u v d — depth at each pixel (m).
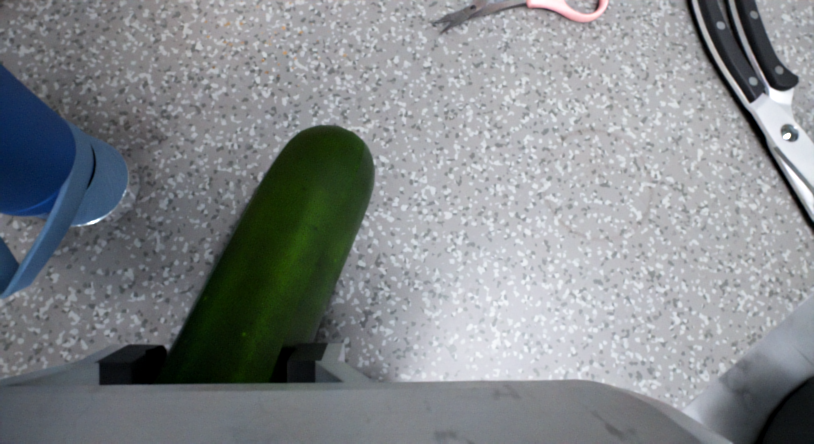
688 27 0.248
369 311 0.200
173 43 0.221
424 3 0.237
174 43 0.221
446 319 0.202
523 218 0.216
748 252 0.222
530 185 0.220
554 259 0.213
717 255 0.220
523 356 0.202
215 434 0.059
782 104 0.236
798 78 0.234
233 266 0.130
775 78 0.233
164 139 0.210
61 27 0.218
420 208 0.213
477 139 0.223
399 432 0.060
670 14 0.249
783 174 0.233
